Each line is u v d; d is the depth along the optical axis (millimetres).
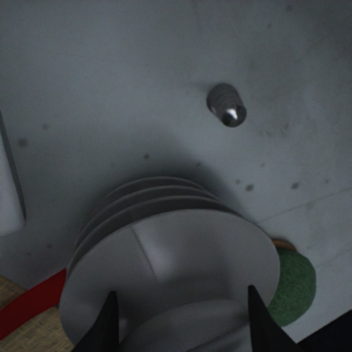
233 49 264
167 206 265
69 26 240
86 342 220
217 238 254
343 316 1863
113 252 249
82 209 314
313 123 306
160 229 246
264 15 255
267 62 273
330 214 362
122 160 296
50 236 323
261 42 265
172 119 284
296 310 357
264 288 289
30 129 271
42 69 251
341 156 328
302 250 382
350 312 1855
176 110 281
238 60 269
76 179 298
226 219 253
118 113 275
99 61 254
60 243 329
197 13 248
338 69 285
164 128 287
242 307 233
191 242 250
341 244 387
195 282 256
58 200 306
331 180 340
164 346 233
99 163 294
